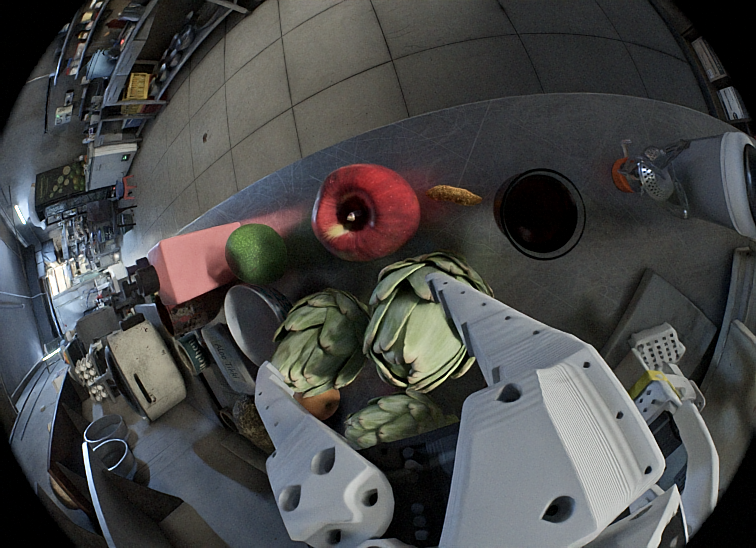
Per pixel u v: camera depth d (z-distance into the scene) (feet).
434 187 0.664
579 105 0.433
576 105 0.437
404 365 0.396
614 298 0.553
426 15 2.330
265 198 0.945
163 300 0.822
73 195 5.368
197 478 1.423
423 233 0.747
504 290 0.701
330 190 0.530
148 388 1.596
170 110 5.232
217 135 4.606
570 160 0.507
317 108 3.540
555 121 0.486
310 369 0.551
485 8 1.949
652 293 0.446
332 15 2.762
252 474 1.569
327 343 0.581
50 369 3.980
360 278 0.884
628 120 0.369
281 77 3.556
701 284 0.352
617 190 0.465
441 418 0.767
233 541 0.865
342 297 0.713
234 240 0.708
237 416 1.216
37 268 6.781
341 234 0.556
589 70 1.757
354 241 0.540
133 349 1.610
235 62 3.783
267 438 1.227
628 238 0.487
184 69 4.495
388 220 0.509
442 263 0.501
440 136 0.633
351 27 2.783
